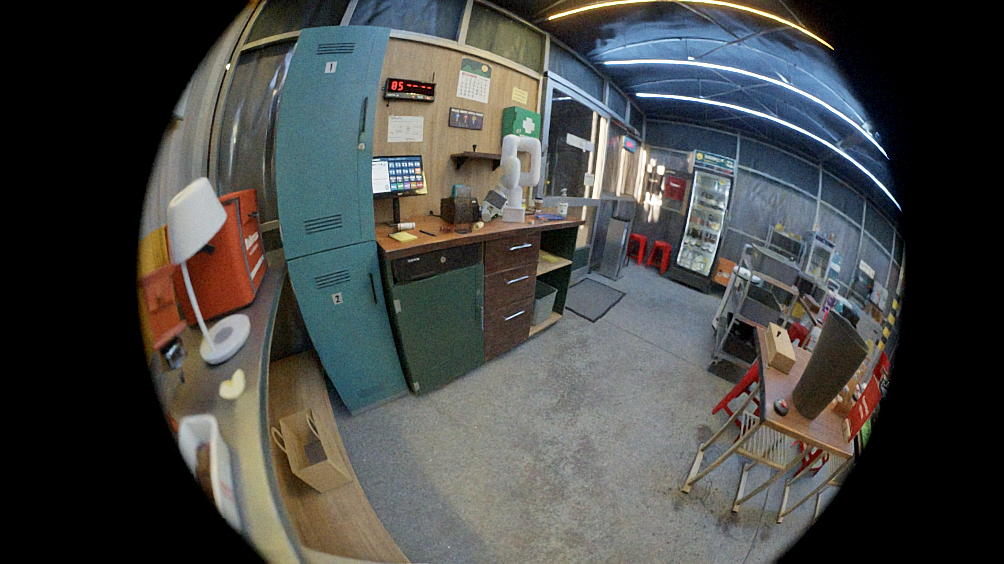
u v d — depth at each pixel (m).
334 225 0.677
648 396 1.292
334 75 0.439
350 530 0.296
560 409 1.224
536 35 1.360
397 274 0.840
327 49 0.354
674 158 3.123
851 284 0.954
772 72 0.672
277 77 0.428
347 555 0.191
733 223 2.682
